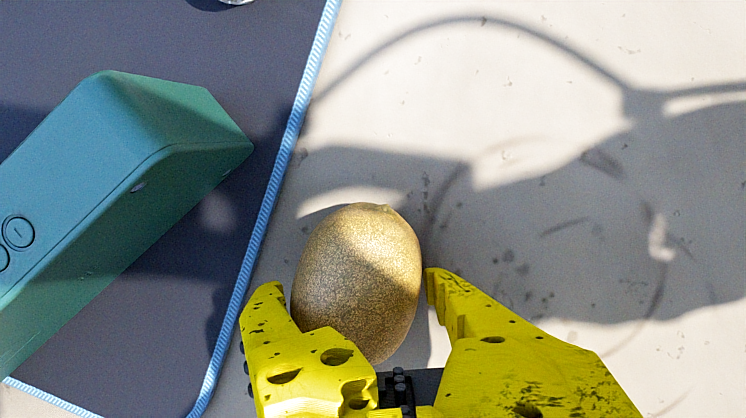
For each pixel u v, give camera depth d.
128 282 0.199
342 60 0.180
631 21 0.164
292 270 0.193
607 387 0.096
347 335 0.143
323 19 0.174
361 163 0.184
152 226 0.172
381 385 0.101
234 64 0.181
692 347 0.176
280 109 0.181
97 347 0.205
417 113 0.178
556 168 0.174
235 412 0.206
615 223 0.174
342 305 0.142
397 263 0.146
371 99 0.180
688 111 0.165
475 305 0.139
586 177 0.173
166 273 0.196
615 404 0.092
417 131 0.179
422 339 0.190
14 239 0.133
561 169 0.174
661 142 0.168
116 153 0.126
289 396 0.087
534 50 0.170
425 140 0.179
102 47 0.187
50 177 0.129
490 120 0.175
